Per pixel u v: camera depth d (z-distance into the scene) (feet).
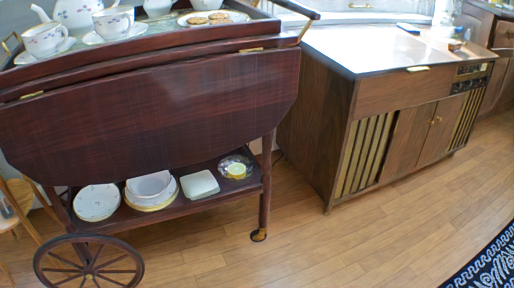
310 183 3.846
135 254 2.514
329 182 3.420
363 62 2.780
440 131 3.841
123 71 1.812
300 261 3.288
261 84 2.146
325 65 2.994
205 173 3.079
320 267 3.219
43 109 1.563
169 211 2.631
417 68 2.815
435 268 3.094
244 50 2.012
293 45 2.277
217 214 3.827
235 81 2.049
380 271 3.137
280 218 3.803
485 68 3.624
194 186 2.924
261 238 3.435
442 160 4.761
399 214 3.830
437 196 4.076
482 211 3.771
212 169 3.186
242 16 2.264
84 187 2.726
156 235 3.499
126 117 1.850
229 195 2.827
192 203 2.701
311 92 3.357
